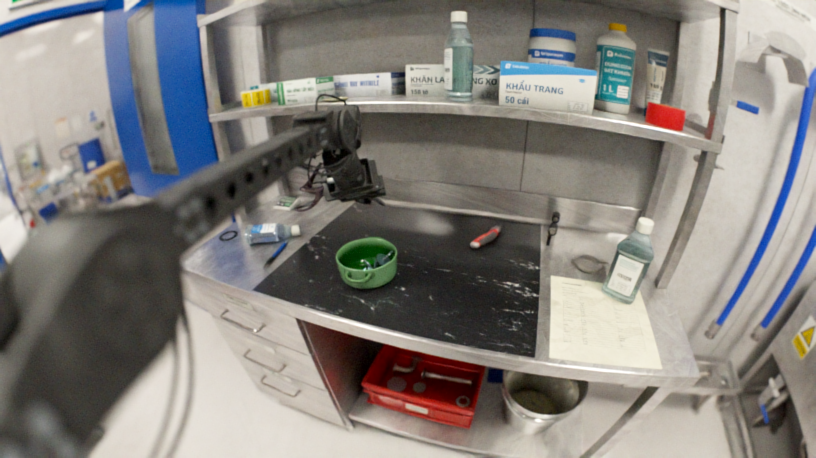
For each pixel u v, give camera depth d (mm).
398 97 737
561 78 546
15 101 2140
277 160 320
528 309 646
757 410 953
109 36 894
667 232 876
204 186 158
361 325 612
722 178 726
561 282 723
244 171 209
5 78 1685
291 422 1196
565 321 609
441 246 869
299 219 1020
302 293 691
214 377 1355
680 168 767
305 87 715
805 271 707
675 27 574
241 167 205
